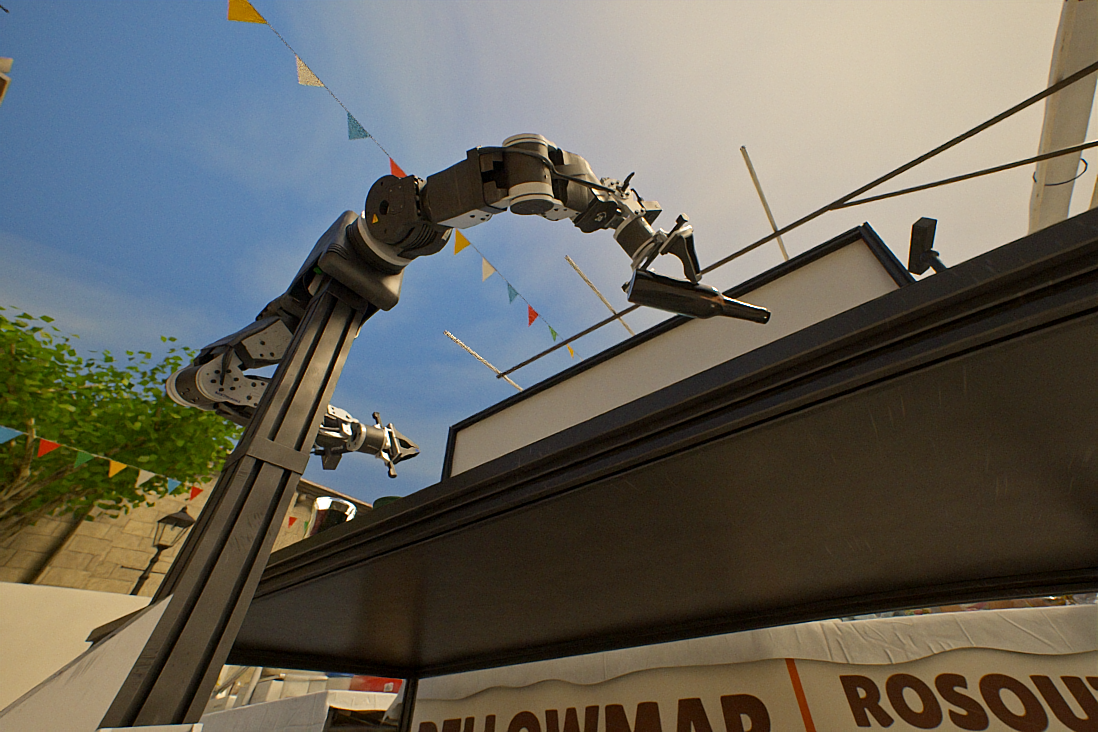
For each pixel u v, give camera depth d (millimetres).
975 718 913
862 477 504
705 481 502
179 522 7917
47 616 3699
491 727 1365
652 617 1012
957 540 665
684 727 1072
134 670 368
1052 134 1703
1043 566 758
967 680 947
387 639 1125
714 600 909
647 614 988
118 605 3989
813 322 1311
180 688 383
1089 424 428
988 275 294
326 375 616
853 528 623
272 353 729
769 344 364
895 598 871
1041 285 284
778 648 1042
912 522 610
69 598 3808
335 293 672
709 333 1521
